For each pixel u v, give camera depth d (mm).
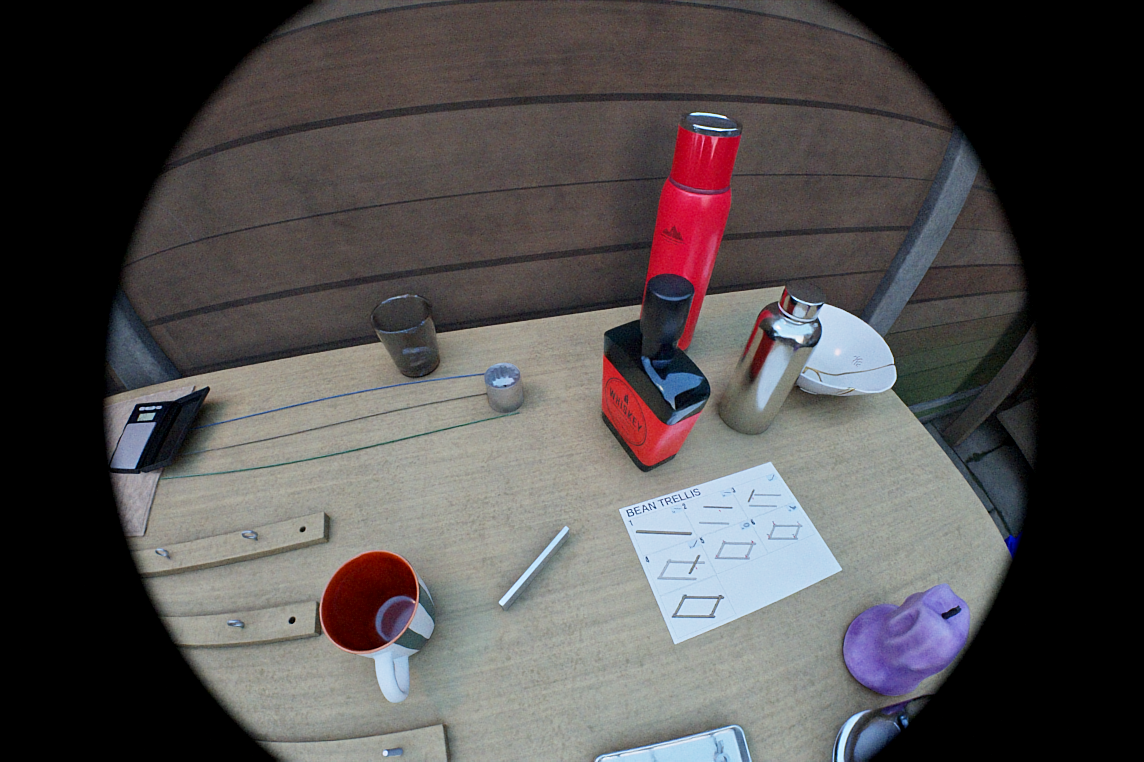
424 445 521
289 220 505
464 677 353
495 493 478
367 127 453
